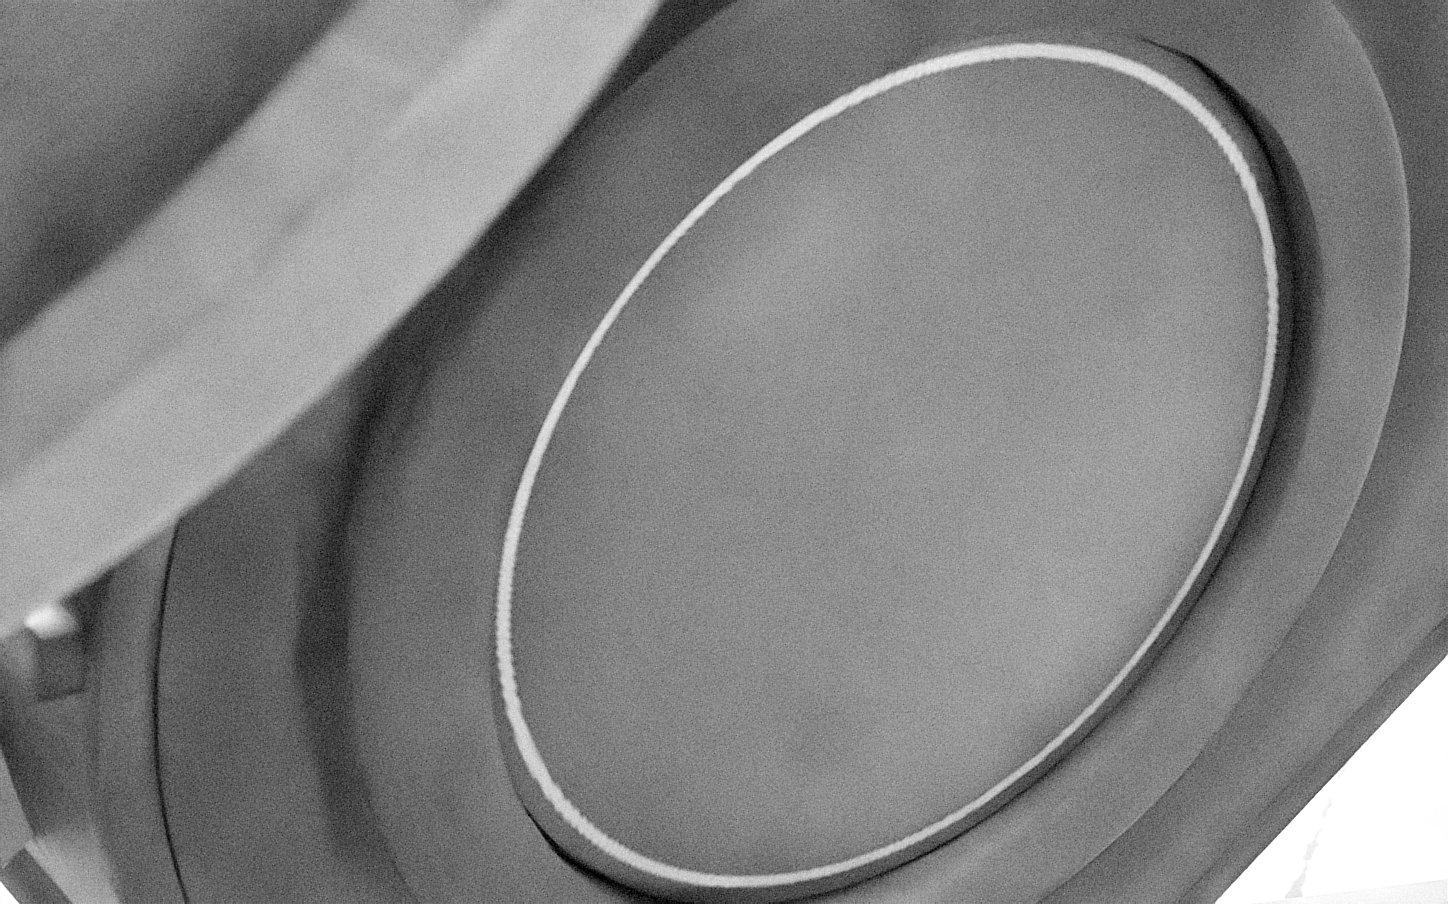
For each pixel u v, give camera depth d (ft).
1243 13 0.470
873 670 0.492
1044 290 0.478
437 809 0.457
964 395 0.478
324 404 0.425
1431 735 5.802
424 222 0.183
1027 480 0.492
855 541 0.479
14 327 0.174
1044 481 0.494
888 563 0.484
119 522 0.186
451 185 0.183
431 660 0.445
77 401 0.174
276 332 0.180
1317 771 0.556
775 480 0.467
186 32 0.165
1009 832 0.519
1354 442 0.520
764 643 0.479
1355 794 5.797
